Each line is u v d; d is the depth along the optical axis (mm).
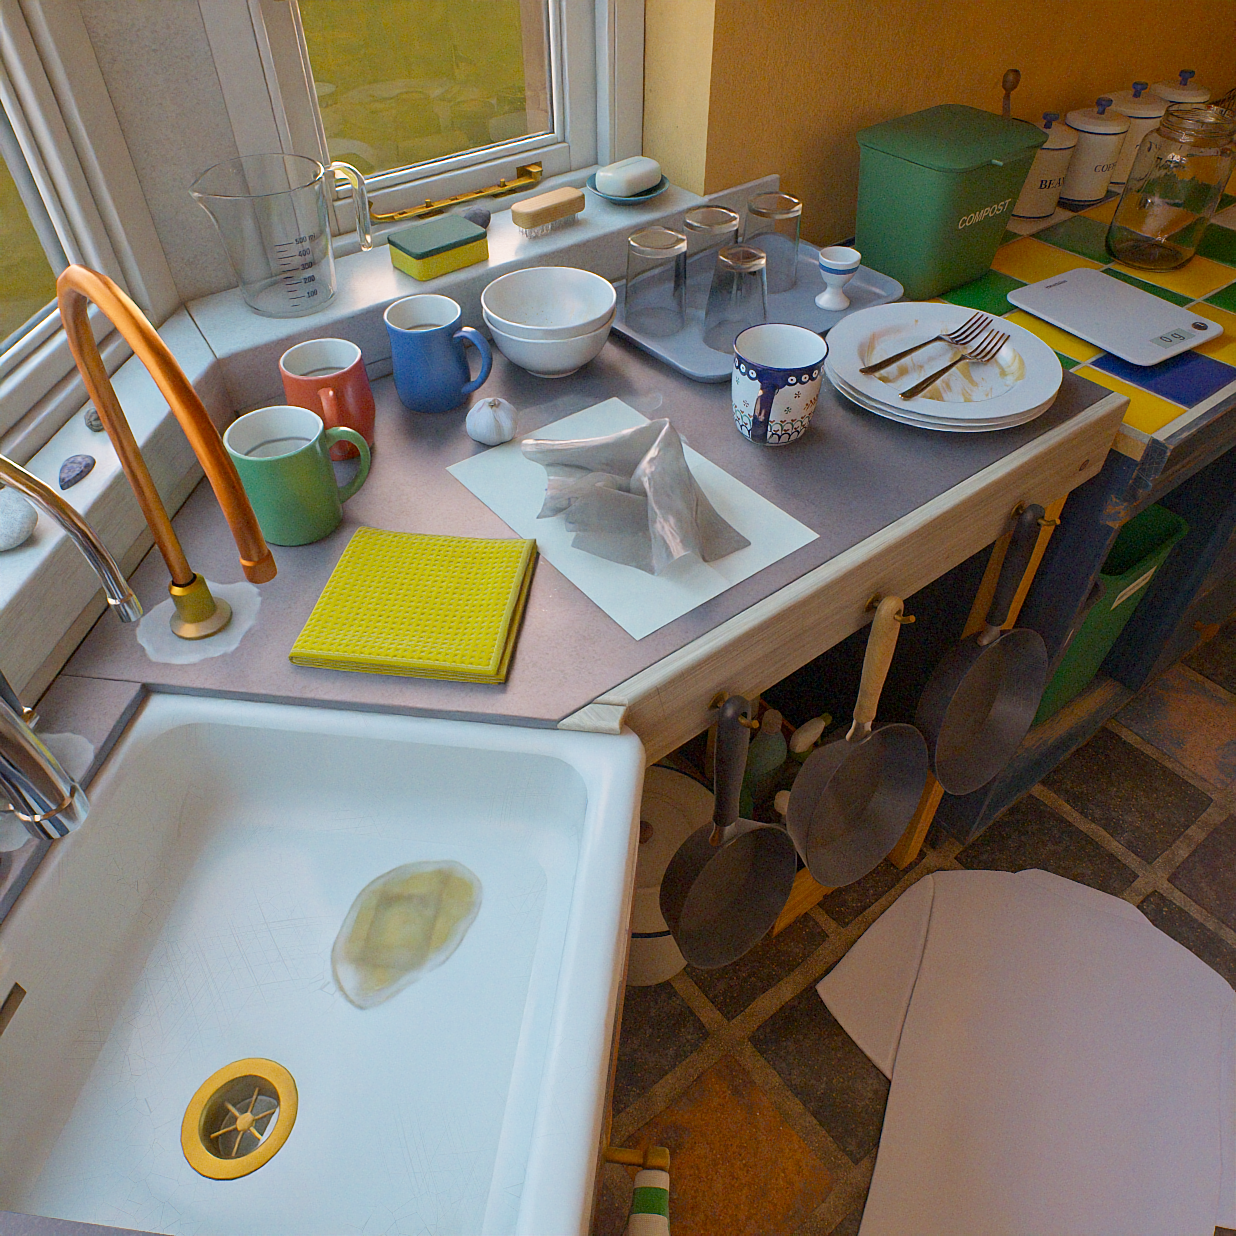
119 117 861
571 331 957
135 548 803
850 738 972
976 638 1096
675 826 1402
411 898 707
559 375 1030
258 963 672
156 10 834
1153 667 1793
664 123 1194
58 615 711
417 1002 652
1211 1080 1396
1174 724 1894
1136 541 1671
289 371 889
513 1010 647
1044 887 1625
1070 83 1562
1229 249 1385
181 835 740
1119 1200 1291
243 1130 604
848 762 1048
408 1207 563
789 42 1145
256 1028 640
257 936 687
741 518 853
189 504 870
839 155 1311
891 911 1598
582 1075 521
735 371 900
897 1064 1413
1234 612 2129
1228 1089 1389
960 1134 1350
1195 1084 1393
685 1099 1388
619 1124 1366
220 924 693
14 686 671
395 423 967
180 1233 555
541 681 713
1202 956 1545
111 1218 560
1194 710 1920
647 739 746
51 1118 595
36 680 696
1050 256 1368
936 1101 1379
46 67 786
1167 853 1685
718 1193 1300
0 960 573
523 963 671
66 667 723
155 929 688
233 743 728
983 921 1585
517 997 654
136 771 692
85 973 643
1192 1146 1333
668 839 1384
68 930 627
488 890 713
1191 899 1620
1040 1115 1365
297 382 851
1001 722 1211
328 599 763
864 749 1059
